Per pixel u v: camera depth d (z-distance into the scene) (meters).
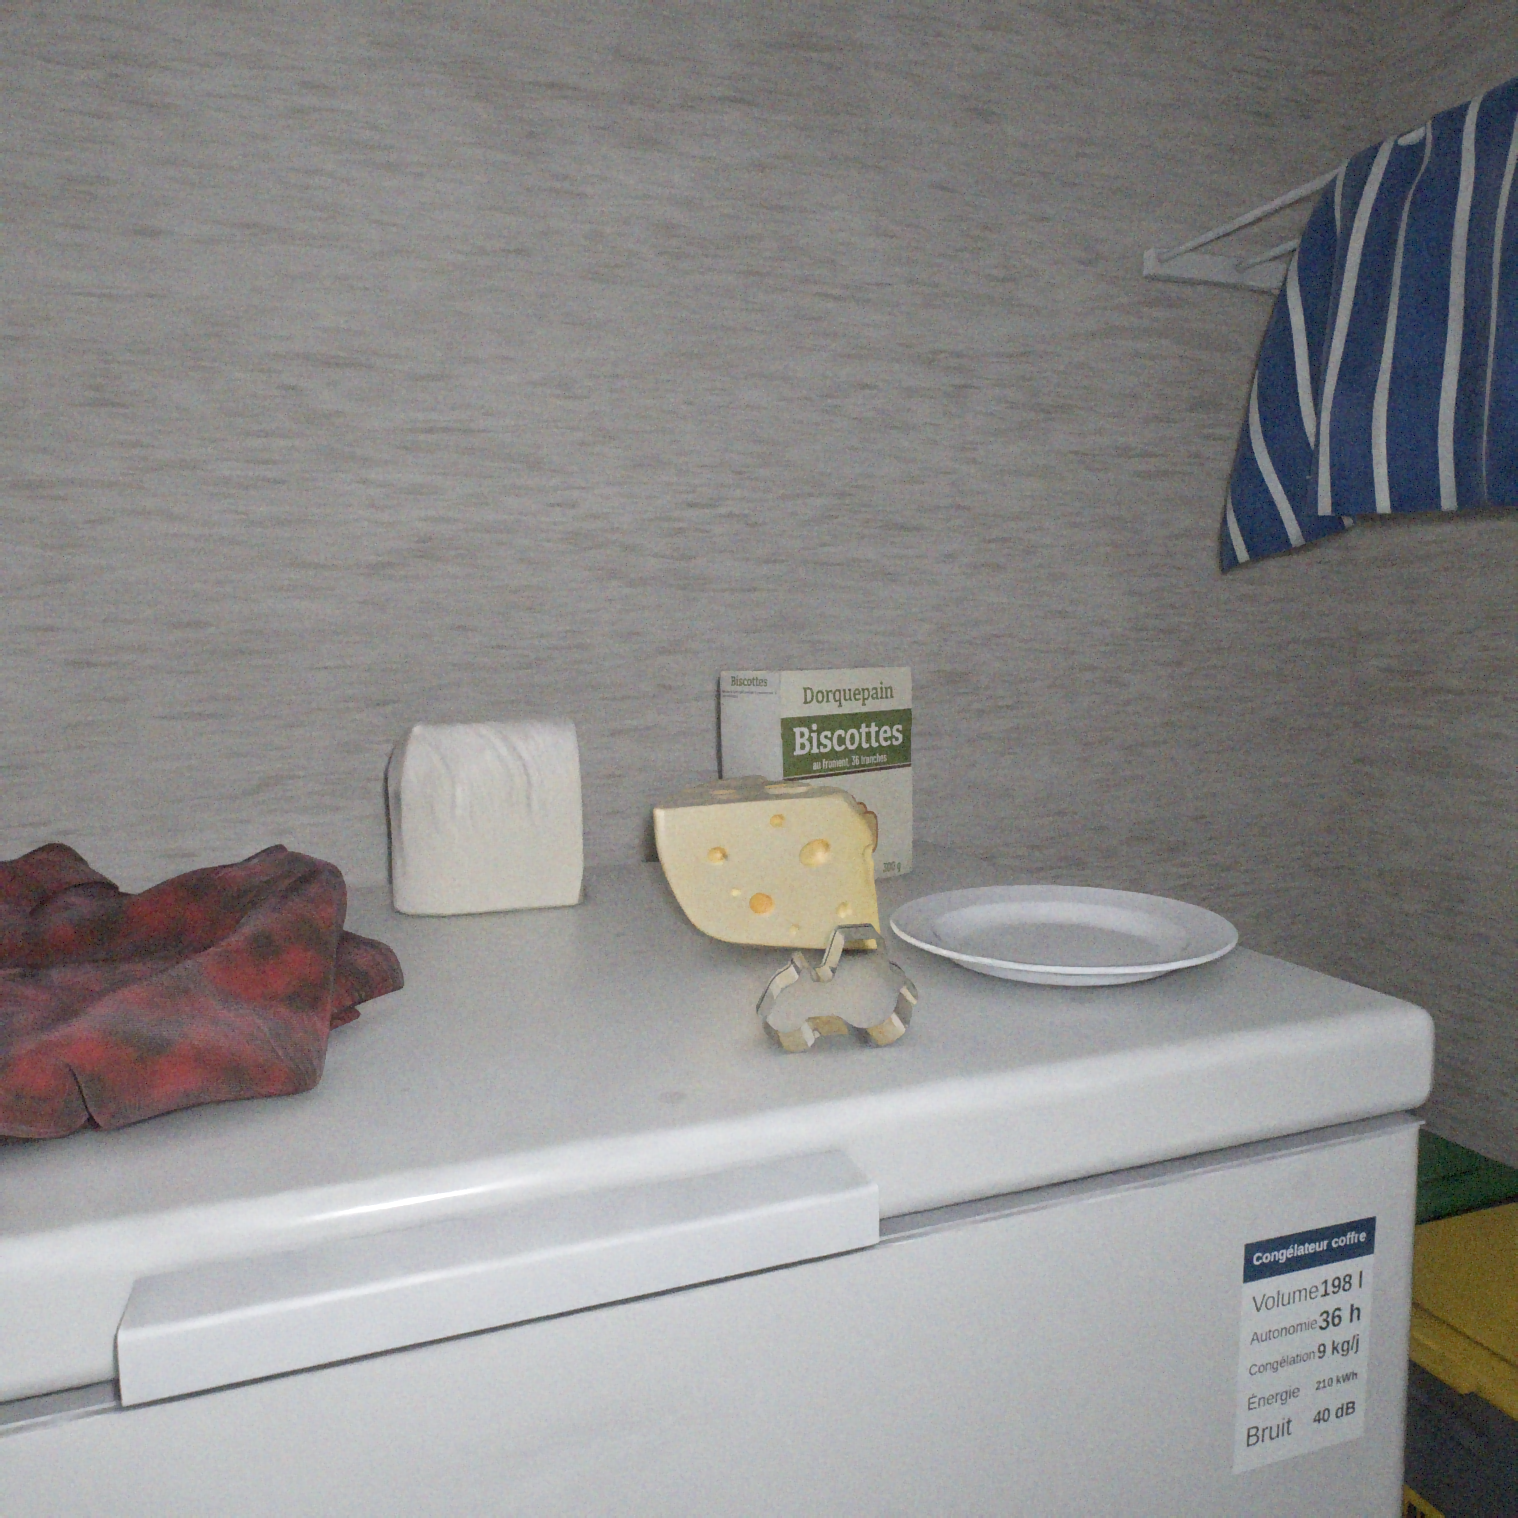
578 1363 0.441
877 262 1.125
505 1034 0.564
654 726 1.091
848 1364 0.483
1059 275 1.196
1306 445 0.979
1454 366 0.859
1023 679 1.225
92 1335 0.378
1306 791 1.374
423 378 0.992
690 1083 0.497
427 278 0.985
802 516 1.122
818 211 1.100
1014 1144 0.497
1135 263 1.226
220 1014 0.484
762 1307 0.466
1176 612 1.285
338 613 0.986
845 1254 0.478
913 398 1.151
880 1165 0.475
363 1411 0.415
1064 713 1.247
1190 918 0.692
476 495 1.016
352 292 0.966
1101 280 1.213
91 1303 0.377
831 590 1.140
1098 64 1.189
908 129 1.123
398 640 1.004
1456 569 1.251
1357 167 0.924
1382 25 1.302
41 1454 0.380
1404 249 0.872
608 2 1.016
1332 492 0.918
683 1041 0.549
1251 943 1.367
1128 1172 0.542
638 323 1.051
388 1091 0.494
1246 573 1.314
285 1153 0.435
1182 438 1.267
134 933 0.591
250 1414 0.401
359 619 0.992
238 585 0.957
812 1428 0.480
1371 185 0.906
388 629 1.001
